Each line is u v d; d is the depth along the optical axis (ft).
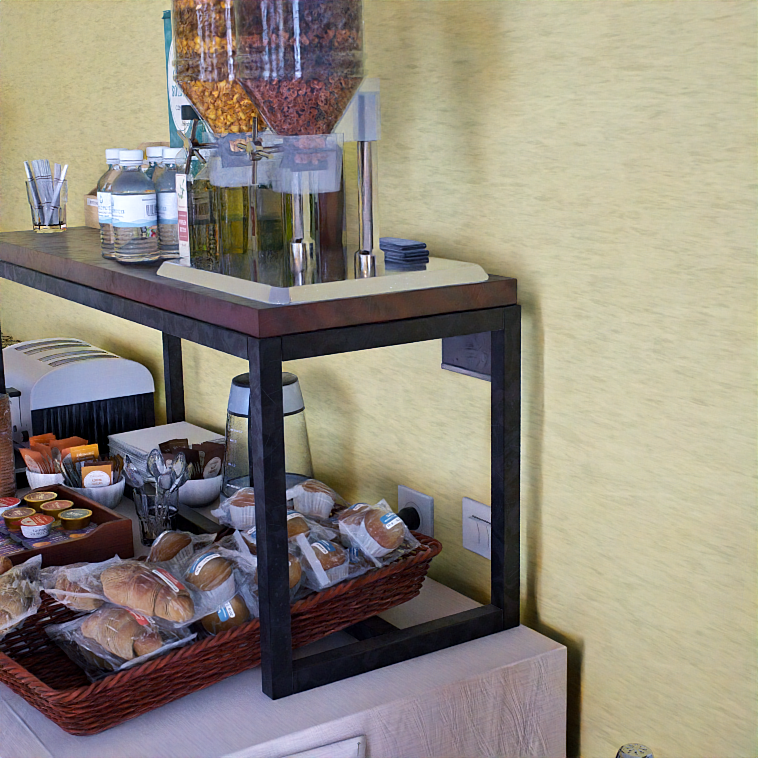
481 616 5.526
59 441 7.595
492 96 5.568
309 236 5.715
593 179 5.120
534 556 5.750
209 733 4.765
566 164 5.238
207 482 7.270
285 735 4.740
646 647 5.226
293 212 5.679
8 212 11.145
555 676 5.439
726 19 4.471
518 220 5.534
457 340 5.844
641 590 5.206
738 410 4.660
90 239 7.060
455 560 6.262
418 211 6.132
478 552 6.046
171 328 5.330
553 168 5.306
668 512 5.021
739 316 4.598
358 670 5.209
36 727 4.834
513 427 5.444
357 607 5.420
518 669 5.314
